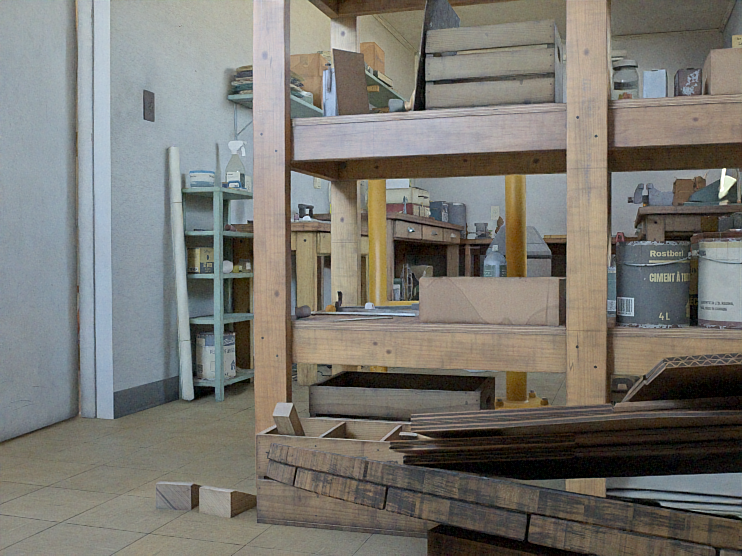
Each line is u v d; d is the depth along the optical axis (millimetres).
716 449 640
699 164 2192
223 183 3405
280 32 1992
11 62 2568
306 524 1739
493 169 2364
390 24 6274
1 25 2514
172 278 3330
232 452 2432
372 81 5057
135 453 2416
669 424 601
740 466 1017
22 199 2634
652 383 597
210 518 1802
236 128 3857
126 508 1873
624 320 1837
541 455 687
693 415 547
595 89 1768
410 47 6922
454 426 651
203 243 3575
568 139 1789
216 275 3303
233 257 3821
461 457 717
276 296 2013
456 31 1919
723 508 1767
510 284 1891
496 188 6938
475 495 670
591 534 610
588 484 1794
